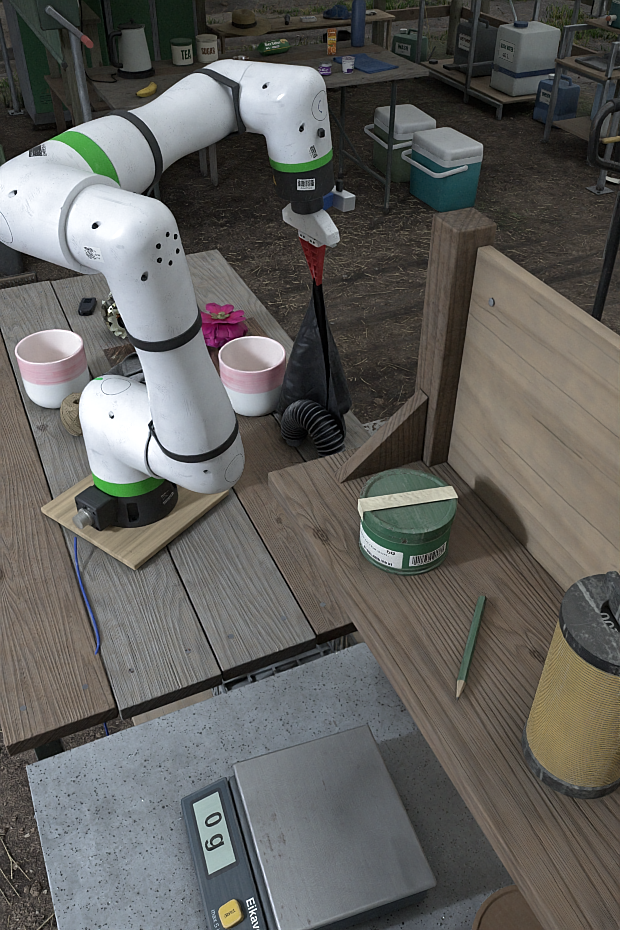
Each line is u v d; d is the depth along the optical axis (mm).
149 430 1290
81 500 1411
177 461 1250
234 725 1113
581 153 5332
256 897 898
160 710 1811
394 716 1125
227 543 1451
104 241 971
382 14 6317
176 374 1123
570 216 4551
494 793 627
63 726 1171
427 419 900
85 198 990
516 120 5852
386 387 3247
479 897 942
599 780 609
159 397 1160
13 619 1317
